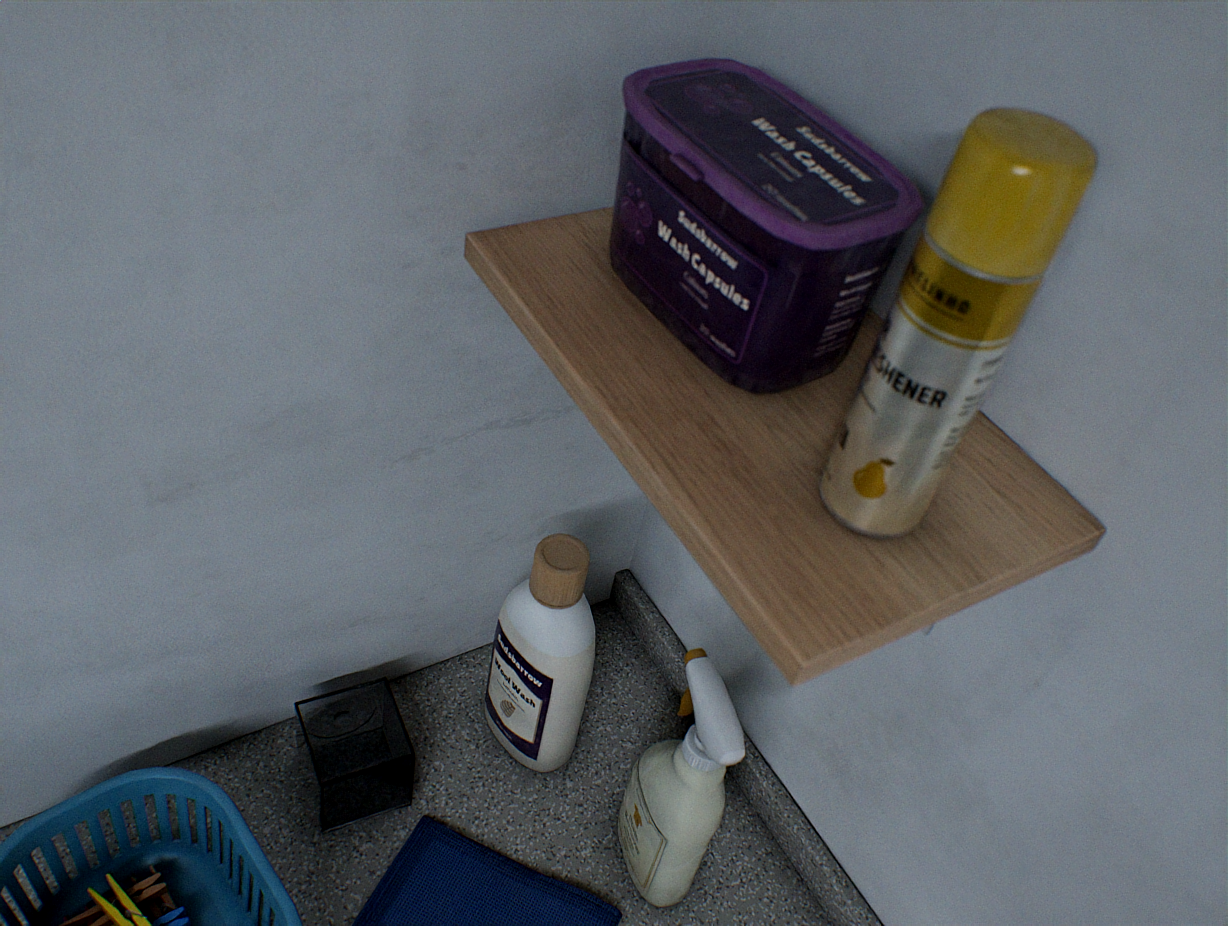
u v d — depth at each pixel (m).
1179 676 0.618
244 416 0.747
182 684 0.897
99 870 0.869
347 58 0.616
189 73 0.578
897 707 0.832
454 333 0.795
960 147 0.470
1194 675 0.610
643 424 0.626
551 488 0.979
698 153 0.614
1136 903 0.687
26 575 0.741
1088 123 0.578
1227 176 0.526
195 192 0.623
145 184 0.605
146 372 0.684
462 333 0.800
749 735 1.024
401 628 1.002
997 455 0.658
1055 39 0.582
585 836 0.970
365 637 0.983
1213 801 0.621
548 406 0.903
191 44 0.569
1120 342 0.595
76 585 0.769
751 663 0.989
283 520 0.832
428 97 0.658
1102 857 0.700
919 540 0.598
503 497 0.952
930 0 0.642
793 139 0.643
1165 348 0.574
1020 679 0.719
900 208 0.609
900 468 0.556
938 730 0.800
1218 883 0.633
